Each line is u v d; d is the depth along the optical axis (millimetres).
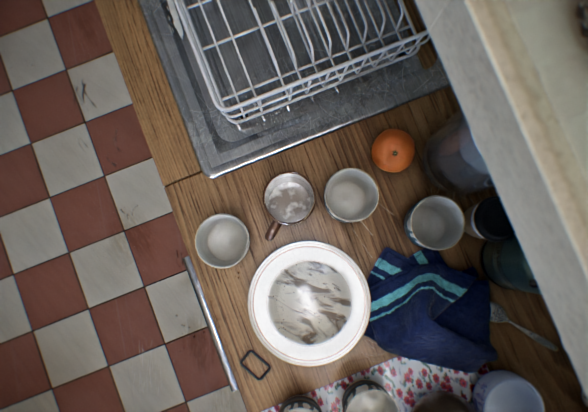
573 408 799
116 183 1733
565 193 234
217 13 869
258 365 812
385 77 853
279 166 840
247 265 826
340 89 854
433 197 735
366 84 852
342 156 840
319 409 747
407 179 835
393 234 827
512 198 274
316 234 829
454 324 796
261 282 797
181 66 855
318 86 855
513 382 784
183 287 1698
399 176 835
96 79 1766
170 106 852
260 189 837
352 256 825
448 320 797
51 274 1709
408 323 759
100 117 1754
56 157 1744
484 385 746
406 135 799
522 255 666
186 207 836
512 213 280
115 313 1695
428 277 775
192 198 837
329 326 799
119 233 1718
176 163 843
